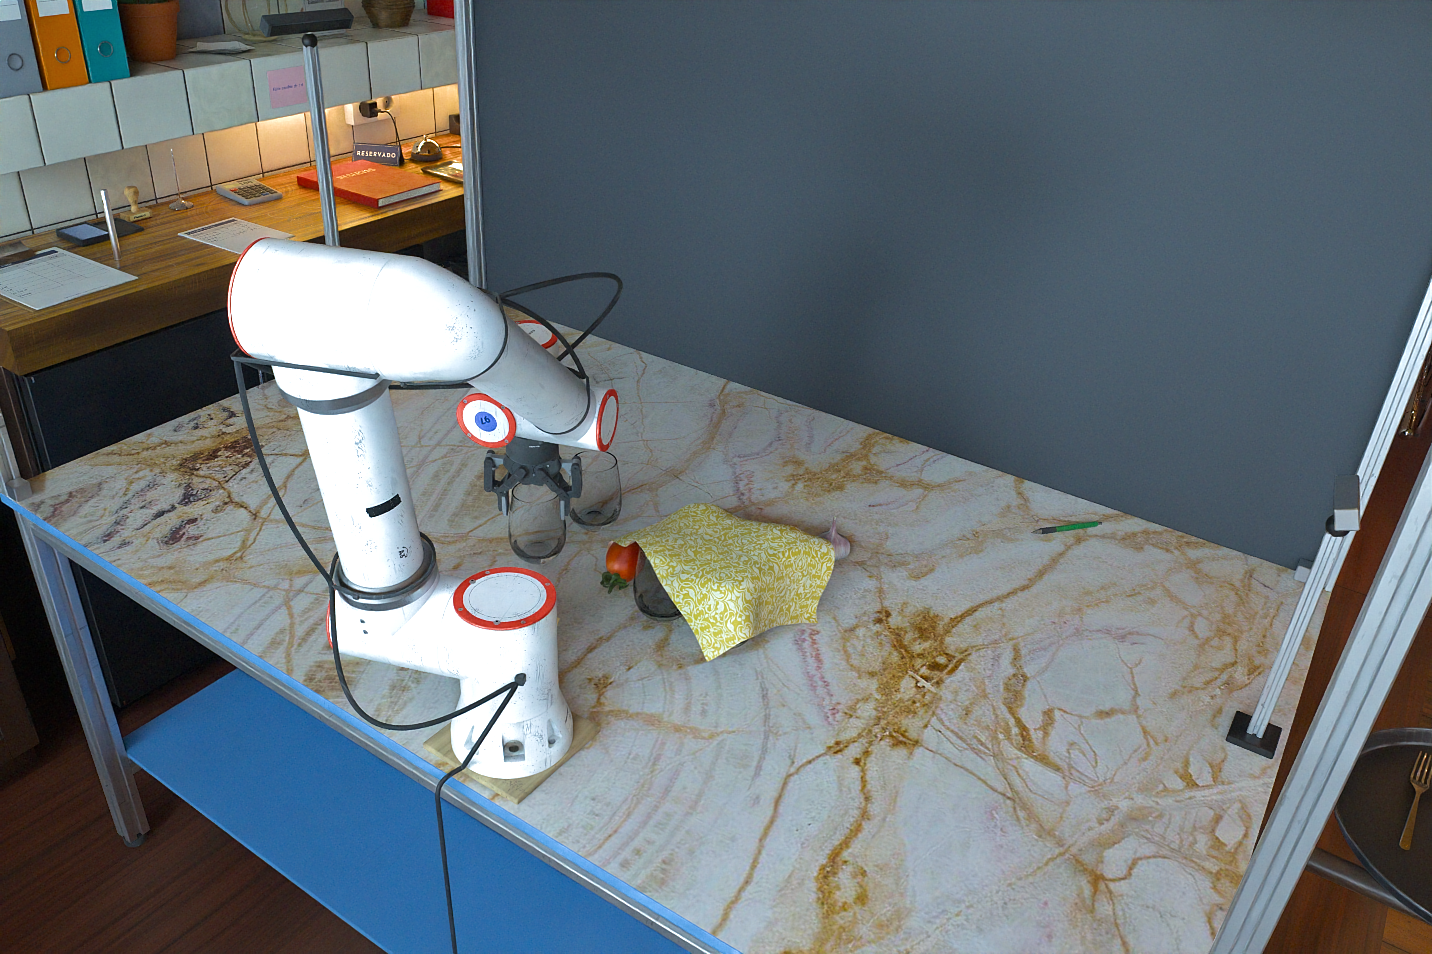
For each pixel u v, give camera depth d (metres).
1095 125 1.694
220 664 2.702
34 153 1.912
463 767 1.254
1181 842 1.285
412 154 3.014
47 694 2.574
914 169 1.889
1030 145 1.762
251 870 2.181
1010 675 1.533
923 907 1.191
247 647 1.500
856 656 1.553
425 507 1.825
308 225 2.508
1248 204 1.616
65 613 1.913
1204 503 1.837
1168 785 1.365
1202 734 1.447
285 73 2.274
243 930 2.062
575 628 1.574
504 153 2.396
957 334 1.968
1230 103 1.576
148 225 2.462
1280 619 1.677
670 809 1.294
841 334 2.104
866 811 1.306
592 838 1.250
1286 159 1.564
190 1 2.355
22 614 2.513
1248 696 1.518
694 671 1.508
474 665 1.249
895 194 1.927
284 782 2.079
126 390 2.201
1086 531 1.867
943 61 1.786
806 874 1.222
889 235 1.965
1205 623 1.659
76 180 2.425
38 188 2.362
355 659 1.491
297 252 1.008
